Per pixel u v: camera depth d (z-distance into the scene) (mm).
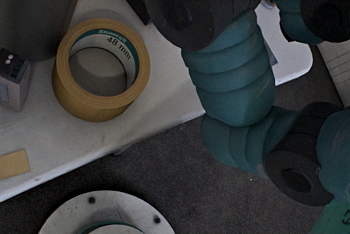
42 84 335
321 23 86
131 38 350
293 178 71
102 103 321
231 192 1304
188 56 67
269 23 533
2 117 306
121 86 385
